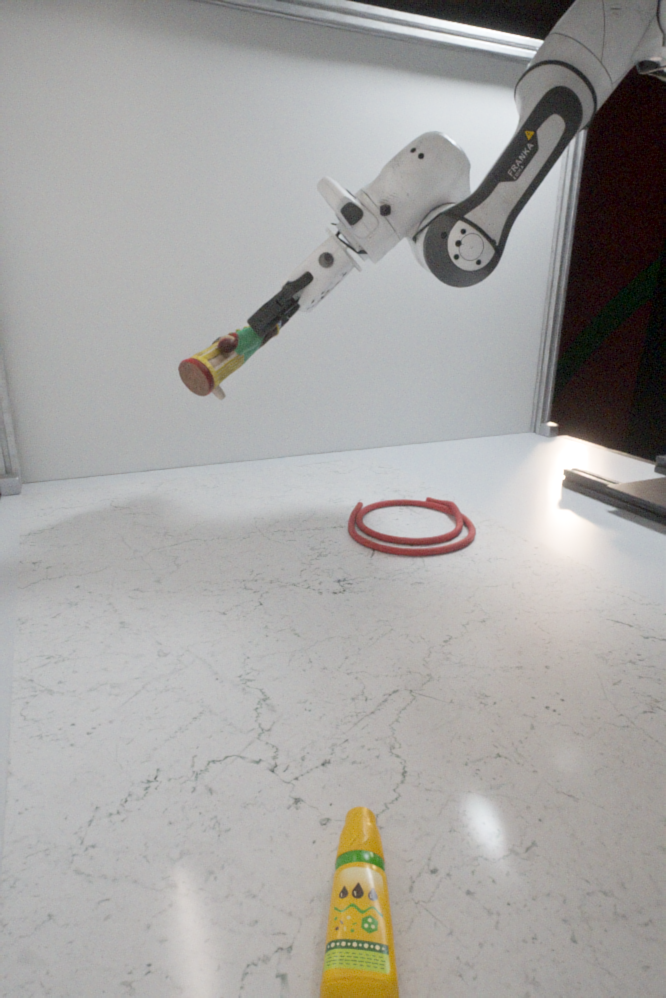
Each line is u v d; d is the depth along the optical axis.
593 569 0.745
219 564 0.744
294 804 0.404
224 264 1.059
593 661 0.562
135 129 0.950
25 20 0.861
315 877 0.355
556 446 1.319
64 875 0.354
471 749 0.453
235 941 0.320
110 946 0.317
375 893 0.318
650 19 0.777
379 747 0.454
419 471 1.129
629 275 2.808
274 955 0.314
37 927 0.326
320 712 0.490
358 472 1.115
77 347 1.004
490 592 0.685
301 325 1.146
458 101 1.144
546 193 1.277
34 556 0.758
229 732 0.467
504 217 0.789
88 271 0.979
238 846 0.373
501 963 0.312
